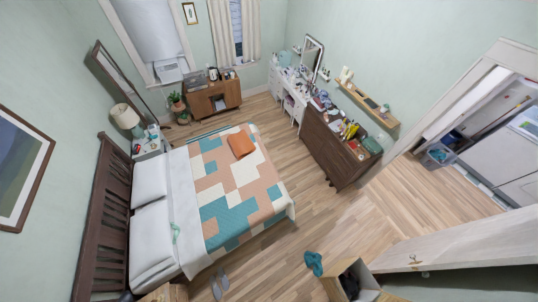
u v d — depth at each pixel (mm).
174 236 1747
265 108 3946
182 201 1977
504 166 2678
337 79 2361
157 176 2008
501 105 2635
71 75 1711
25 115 1165
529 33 1038
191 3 2455
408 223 2532
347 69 2236
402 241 2286
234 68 3484
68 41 1820
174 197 1997
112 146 1942
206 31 2801
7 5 1276
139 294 1638
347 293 1734
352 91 2194
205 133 3407
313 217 2525
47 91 1388
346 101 2525
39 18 1534
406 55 1660
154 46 2606
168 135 3342
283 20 3330
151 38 2523
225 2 2571
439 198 2791
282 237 2347
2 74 1103
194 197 2012
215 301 1927
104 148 1783
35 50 1394
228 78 3232
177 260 1652
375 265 1980
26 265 934
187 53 2867
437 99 1537
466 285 1144
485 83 1983
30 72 1294
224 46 3029
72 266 1167
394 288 1678
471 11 1218
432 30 1437
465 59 1311
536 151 2369
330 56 2563
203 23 2706
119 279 1477
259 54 3463
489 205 2756
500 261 888
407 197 2778
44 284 986
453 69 1387
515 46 1079
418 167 3140
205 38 2864
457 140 3595
